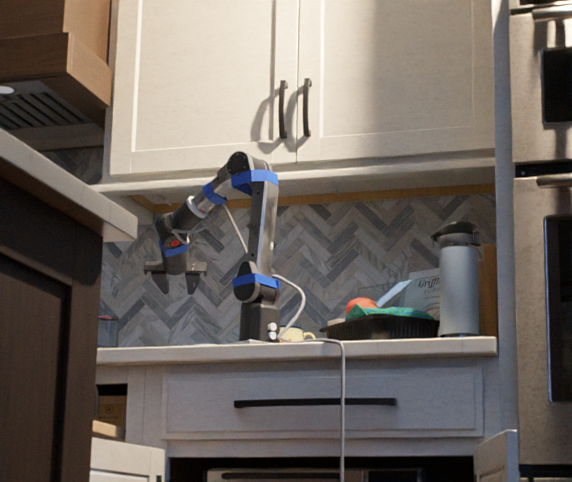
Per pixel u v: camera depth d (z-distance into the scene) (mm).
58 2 3148
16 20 3170
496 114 2718
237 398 2708
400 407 2608
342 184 3347
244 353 2706
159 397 2780
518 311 2558
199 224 3513
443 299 2685
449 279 2683
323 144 3121
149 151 3249
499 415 2570
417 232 3336
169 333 3463
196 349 2738
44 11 3154
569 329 2539
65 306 1613
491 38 3065
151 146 3260
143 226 3559
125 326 3503
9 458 1459
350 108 3133
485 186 3315
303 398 2632
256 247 2849
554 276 2562
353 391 2642
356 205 3400
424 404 2595
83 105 3320
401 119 3090
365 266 3354
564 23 2645
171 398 2749
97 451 2502
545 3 2700
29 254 1512
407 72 3114
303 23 3212
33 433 1517
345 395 2645
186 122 3249
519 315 2556
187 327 3453
